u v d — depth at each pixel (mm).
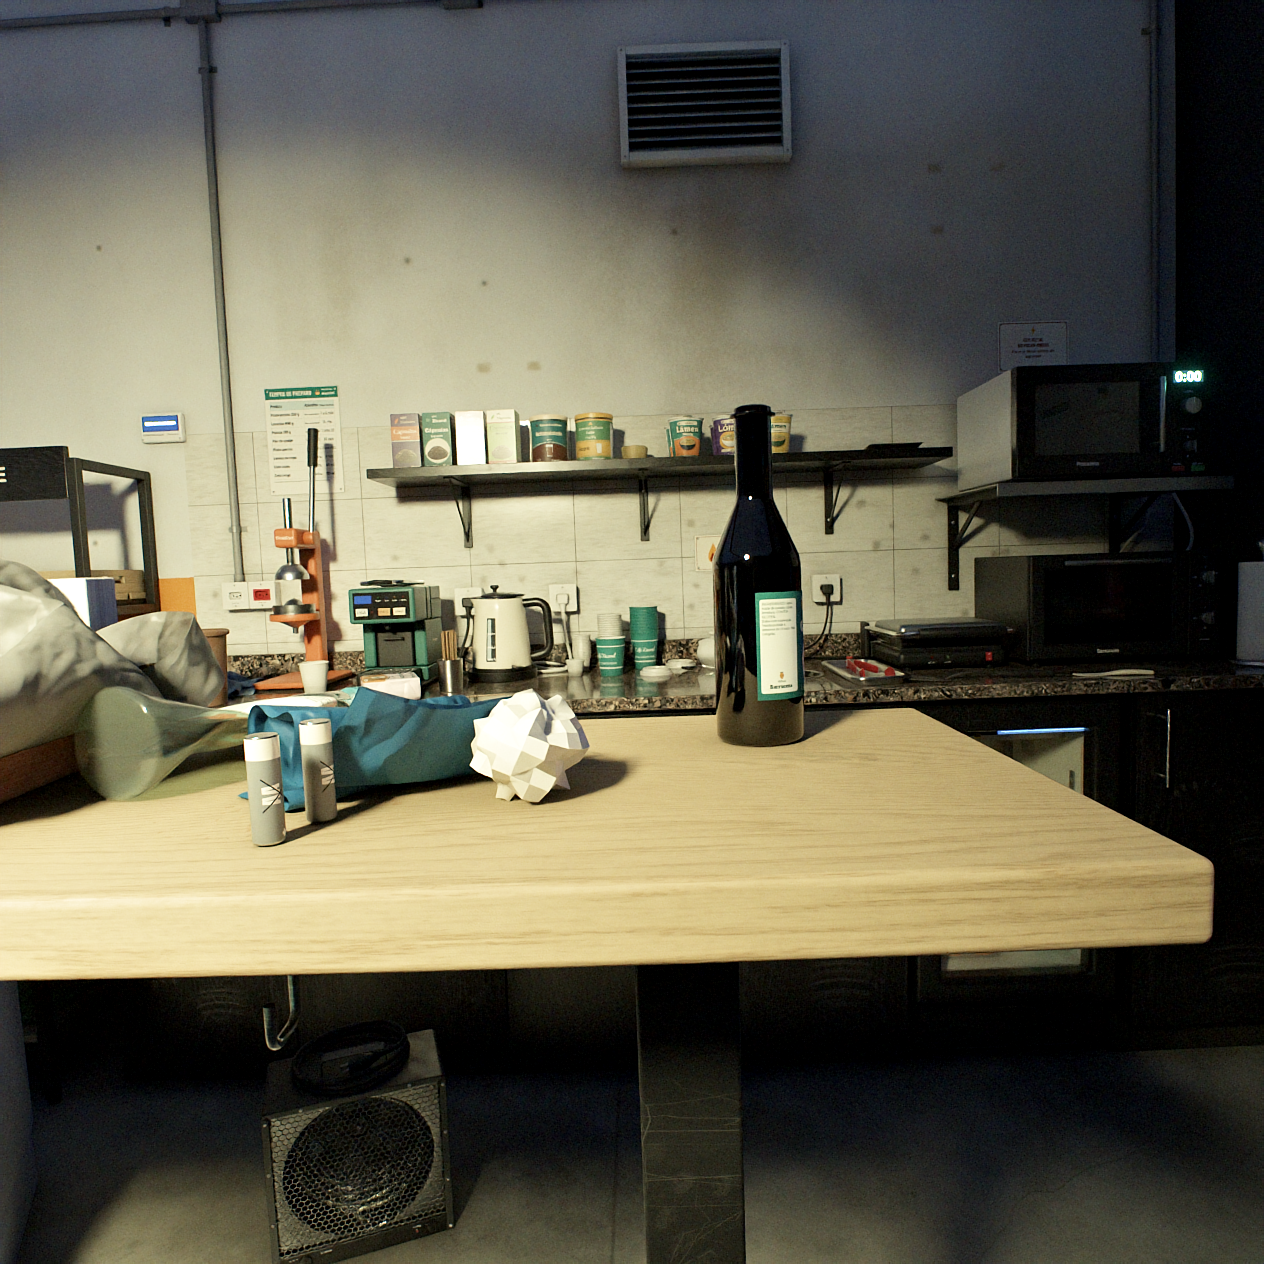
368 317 2241
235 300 2240
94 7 2179
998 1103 1715
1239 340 1989
